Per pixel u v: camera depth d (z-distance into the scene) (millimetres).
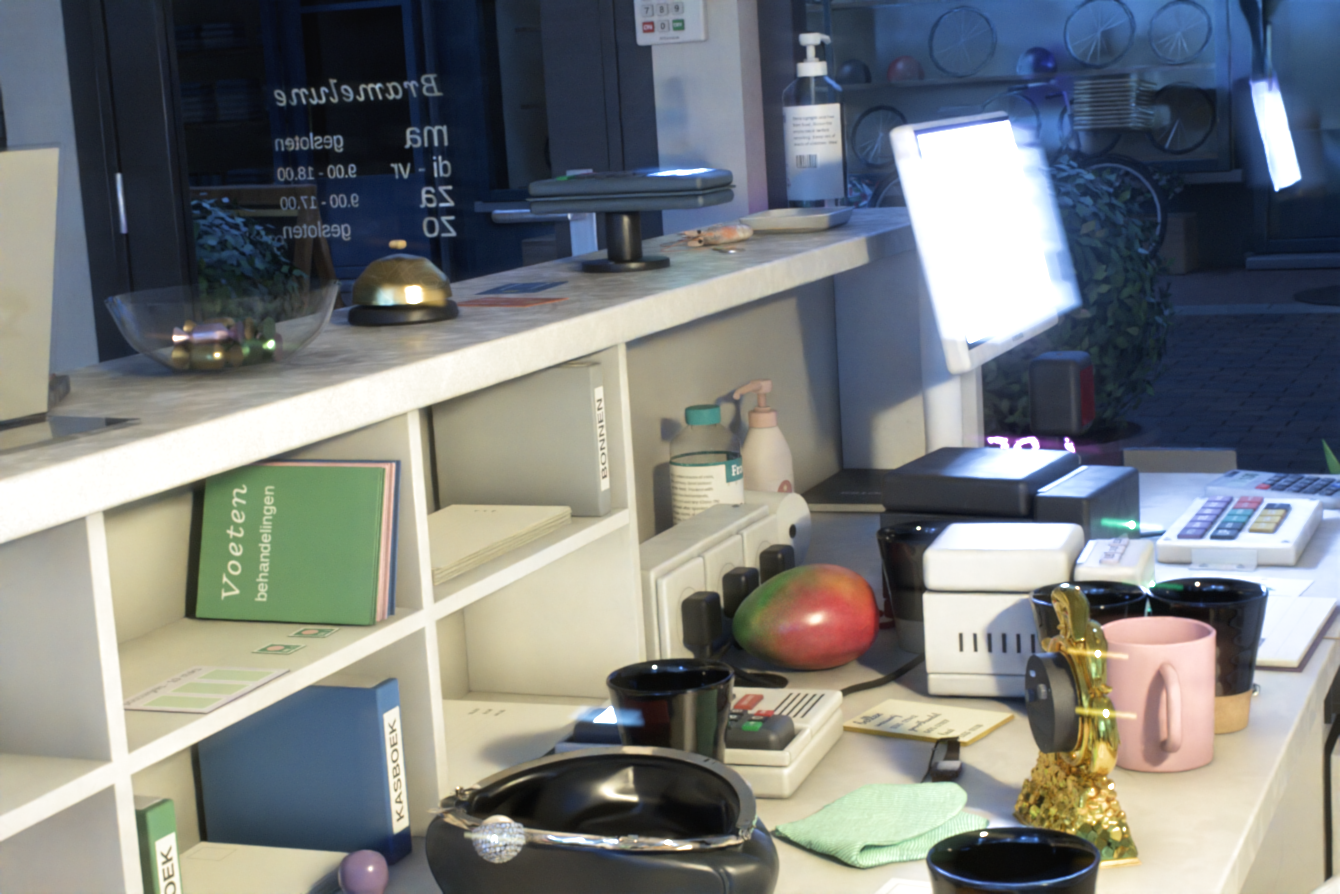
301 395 1287
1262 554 2088
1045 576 1674
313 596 1420
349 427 1332
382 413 1367
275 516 1439
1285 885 2105
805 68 2506
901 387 2661
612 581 1762
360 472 1417
